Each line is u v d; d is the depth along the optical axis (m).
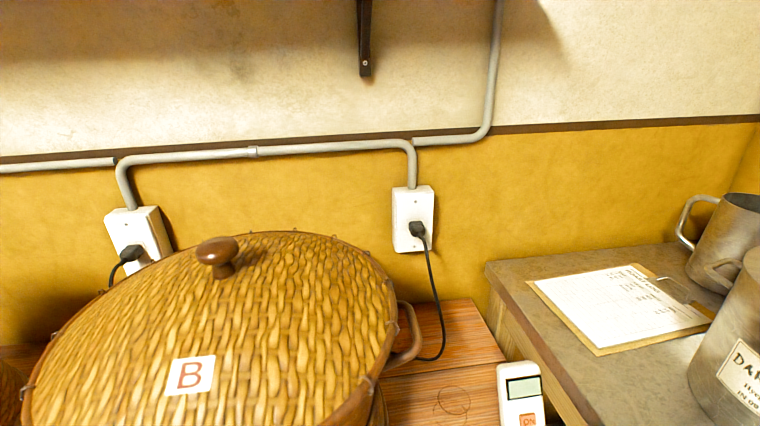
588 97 0.613
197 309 0.281
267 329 0.269
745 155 0.710
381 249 0.698
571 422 0.522
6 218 0.572
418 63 0.551
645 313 0.571
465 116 0.599
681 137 0.674
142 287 0.321
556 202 0.703
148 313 0.284
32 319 0.666
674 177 0.715
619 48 0.581
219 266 0.305
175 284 0.312
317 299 0.305
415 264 0.726
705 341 0.440
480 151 0.632
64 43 0.475
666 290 0.621
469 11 0.526
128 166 0.546
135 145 0.549
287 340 0.265
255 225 0.639
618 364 0.490
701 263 0.636
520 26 0.545
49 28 0.465
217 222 0.626
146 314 0.283
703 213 0.770
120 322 0.281
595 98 0.615
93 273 0.639
